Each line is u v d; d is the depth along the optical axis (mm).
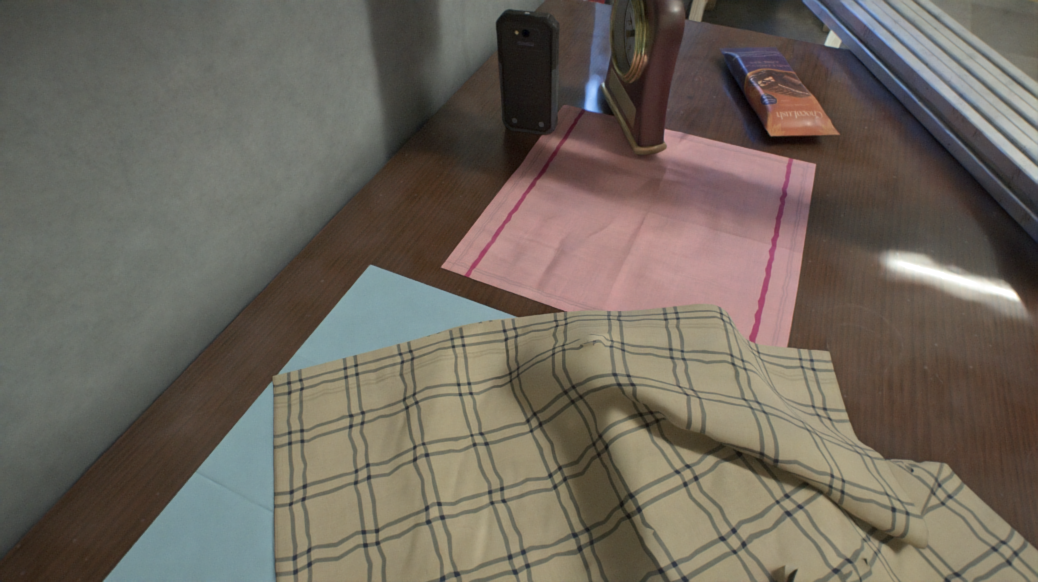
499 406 407
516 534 350
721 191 566
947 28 720
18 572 339
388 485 370
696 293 479
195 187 404
